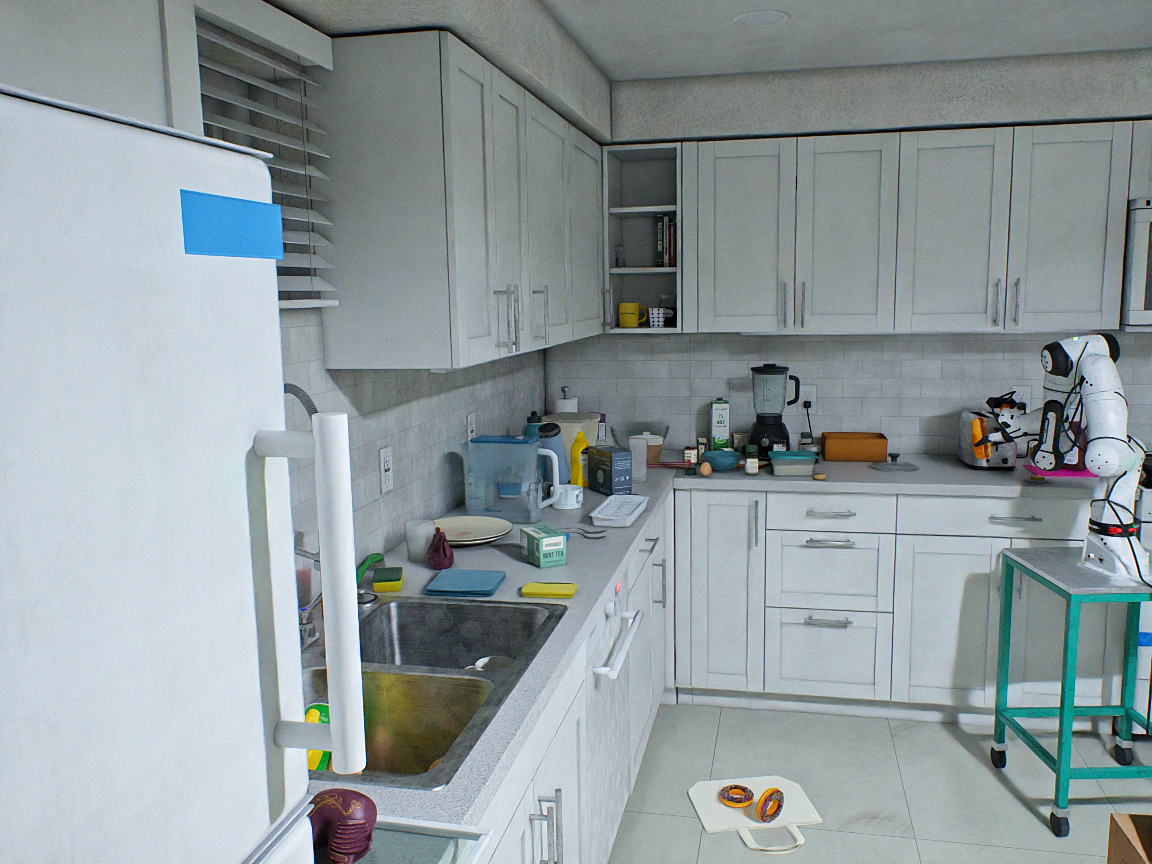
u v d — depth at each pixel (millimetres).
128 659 503
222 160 582
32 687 439
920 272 3501
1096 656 3316
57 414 452
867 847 2748
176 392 540
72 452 462
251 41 1855
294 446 612
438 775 1356
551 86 2696
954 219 3451
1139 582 2717
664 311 3800
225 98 1698
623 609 2691
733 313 3659
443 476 2952
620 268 3729
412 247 2098
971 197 3428
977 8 2699
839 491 3369
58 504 453
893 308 3531
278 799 656
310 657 1807
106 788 488
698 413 4059
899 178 3460
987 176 3407
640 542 2730
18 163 427
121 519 496
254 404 619
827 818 2902
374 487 2457
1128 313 3321
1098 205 3349
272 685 646
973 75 3318
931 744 3359
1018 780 3105
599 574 2314
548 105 2902
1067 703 2720
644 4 2608
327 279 2150
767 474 3522
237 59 1909
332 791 1167
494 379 3452
